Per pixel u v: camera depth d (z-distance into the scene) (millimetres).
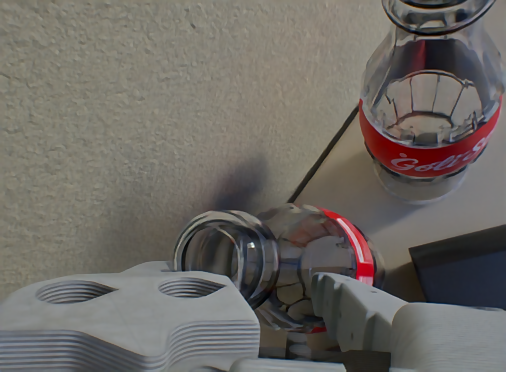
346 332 85
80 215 130
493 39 238
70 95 103
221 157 175
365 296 82
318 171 262
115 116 118
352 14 192
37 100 97
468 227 222
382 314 72
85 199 127
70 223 128
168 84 127
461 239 198
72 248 136
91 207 131
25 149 102
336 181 256
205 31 126
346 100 249
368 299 80
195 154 159
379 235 239
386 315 71
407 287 227
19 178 105
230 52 140
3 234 111
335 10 178
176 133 143
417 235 231
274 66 166
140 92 120
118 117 119
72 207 125
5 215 108
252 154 195
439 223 228
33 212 115
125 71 111
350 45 209
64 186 118
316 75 199
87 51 99
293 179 257
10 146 98
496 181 222
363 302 78
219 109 154
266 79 167
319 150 263
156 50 115
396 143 141
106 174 128
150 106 126
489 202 221
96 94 108
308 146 244
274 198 250
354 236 145
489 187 222
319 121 235
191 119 145
